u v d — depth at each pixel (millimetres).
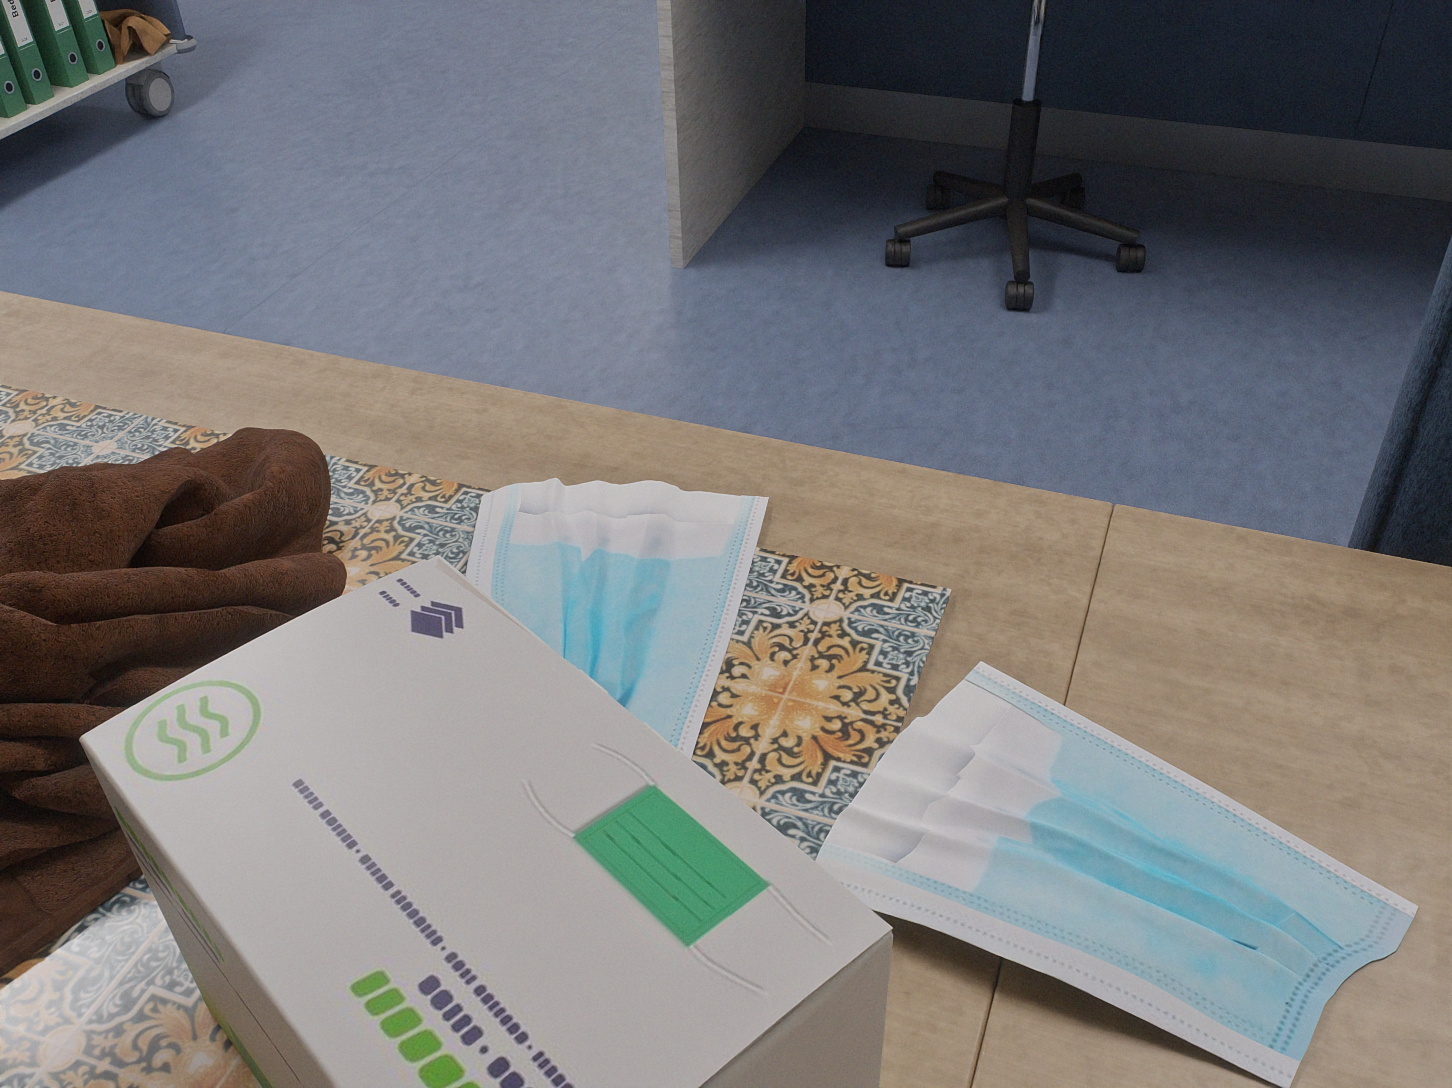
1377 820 488
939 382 2136
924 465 1958
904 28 2776
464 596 395
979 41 2739
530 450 686
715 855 317
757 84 2636
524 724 351
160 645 506
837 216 2621
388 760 342
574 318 2324
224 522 568
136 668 503
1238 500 1876
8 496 586
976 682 544
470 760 341
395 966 295
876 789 494
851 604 582
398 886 311
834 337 2254
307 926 305
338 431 703
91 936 457
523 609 568
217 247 2570
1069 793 490
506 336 2280
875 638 564
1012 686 543
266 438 644
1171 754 515
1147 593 589
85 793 467
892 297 2359
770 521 635
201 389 739
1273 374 2132
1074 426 2029
